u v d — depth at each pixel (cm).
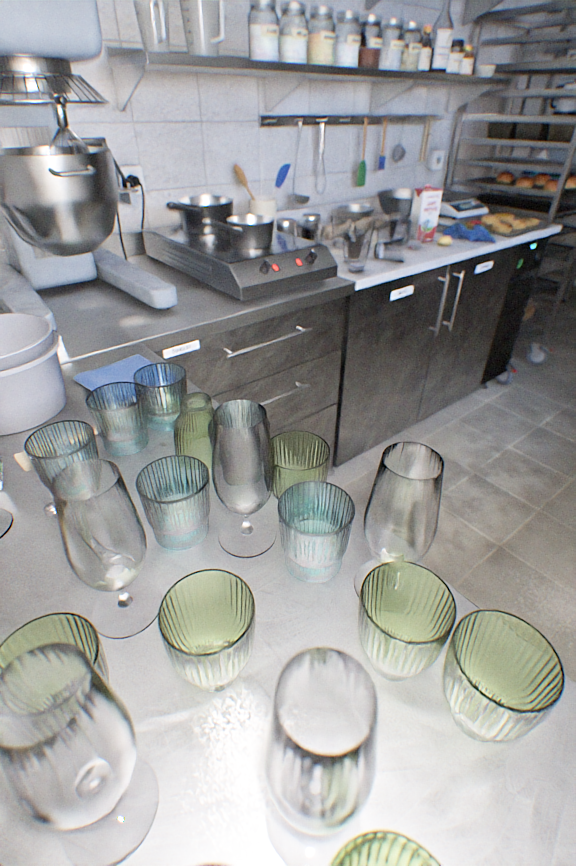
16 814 35.1
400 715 41.0
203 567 54.0
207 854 33.3
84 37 86.9
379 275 148.9
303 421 163.5
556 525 180.8
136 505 62.2
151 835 34.1
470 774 37.4
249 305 125.0
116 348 103.3
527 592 155.6
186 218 149.3
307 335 144.9
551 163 246.6
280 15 161.1
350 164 209.5
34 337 83.3
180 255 141.0
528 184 231.8
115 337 107.1
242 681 43.3
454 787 36.7
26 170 93.3
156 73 145.4
